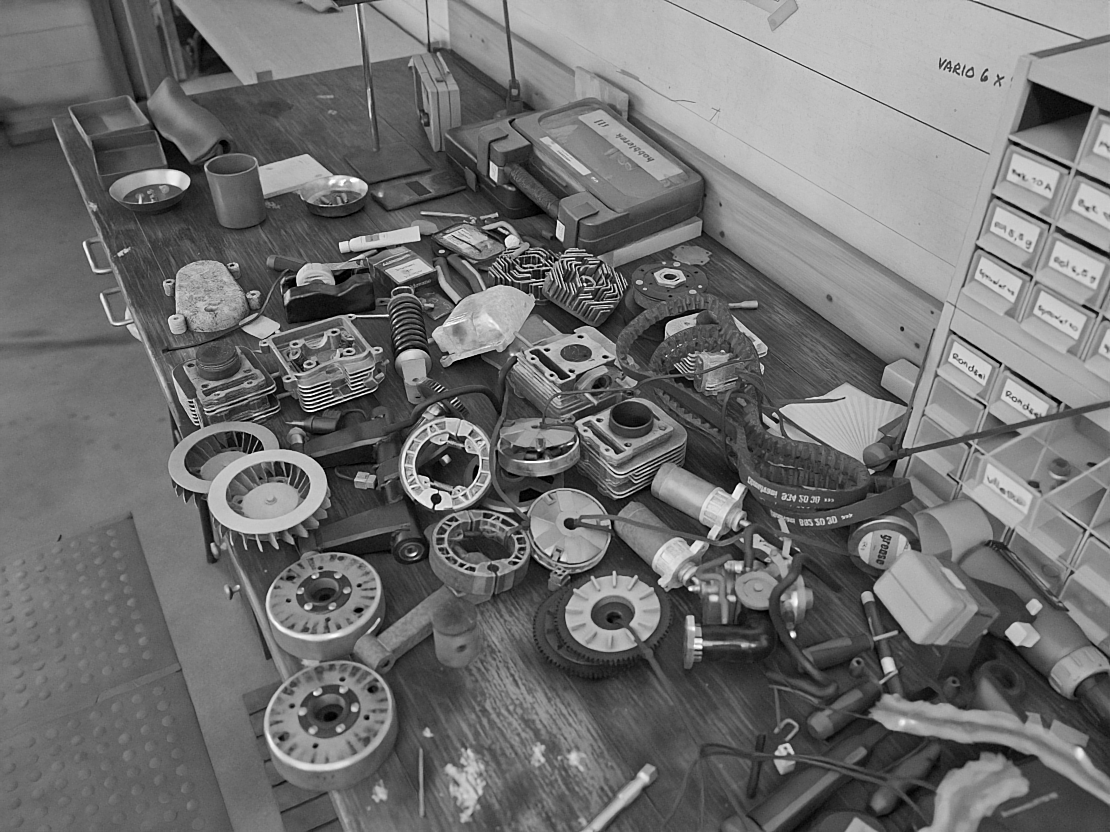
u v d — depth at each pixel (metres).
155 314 1.400
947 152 1.150
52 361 2.831
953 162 1.147
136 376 2.778
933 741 0.877
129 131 1.836
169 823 1.750
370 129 1.787
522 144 1.554
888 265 1.289
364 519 1.038
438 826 0.813
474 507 1.058
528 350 1.197
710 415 1.135
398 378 1.287
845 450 1.179
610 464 1.085
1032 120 0.877
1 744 1.870
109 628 2.084
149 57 3.139
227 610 2.130
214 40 2.433
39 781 1.811
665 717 0.894
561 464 1.067
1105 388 0.863
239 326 1.367
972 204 1.142
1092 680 0.876
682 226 1.554
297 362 1.229
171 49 3.109
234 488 1.068
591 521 1.040
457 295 1.418
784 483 1.136
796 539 0.965
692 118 1.565
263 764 1.847
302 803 1.785
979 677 0.914
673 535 1.015
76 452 2.526
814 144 1.341
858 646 0.933
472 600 0.986
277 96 2.032
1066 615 0.919
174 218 1.622
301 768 0.818
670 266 1.383
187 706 1.939
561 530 1.023
